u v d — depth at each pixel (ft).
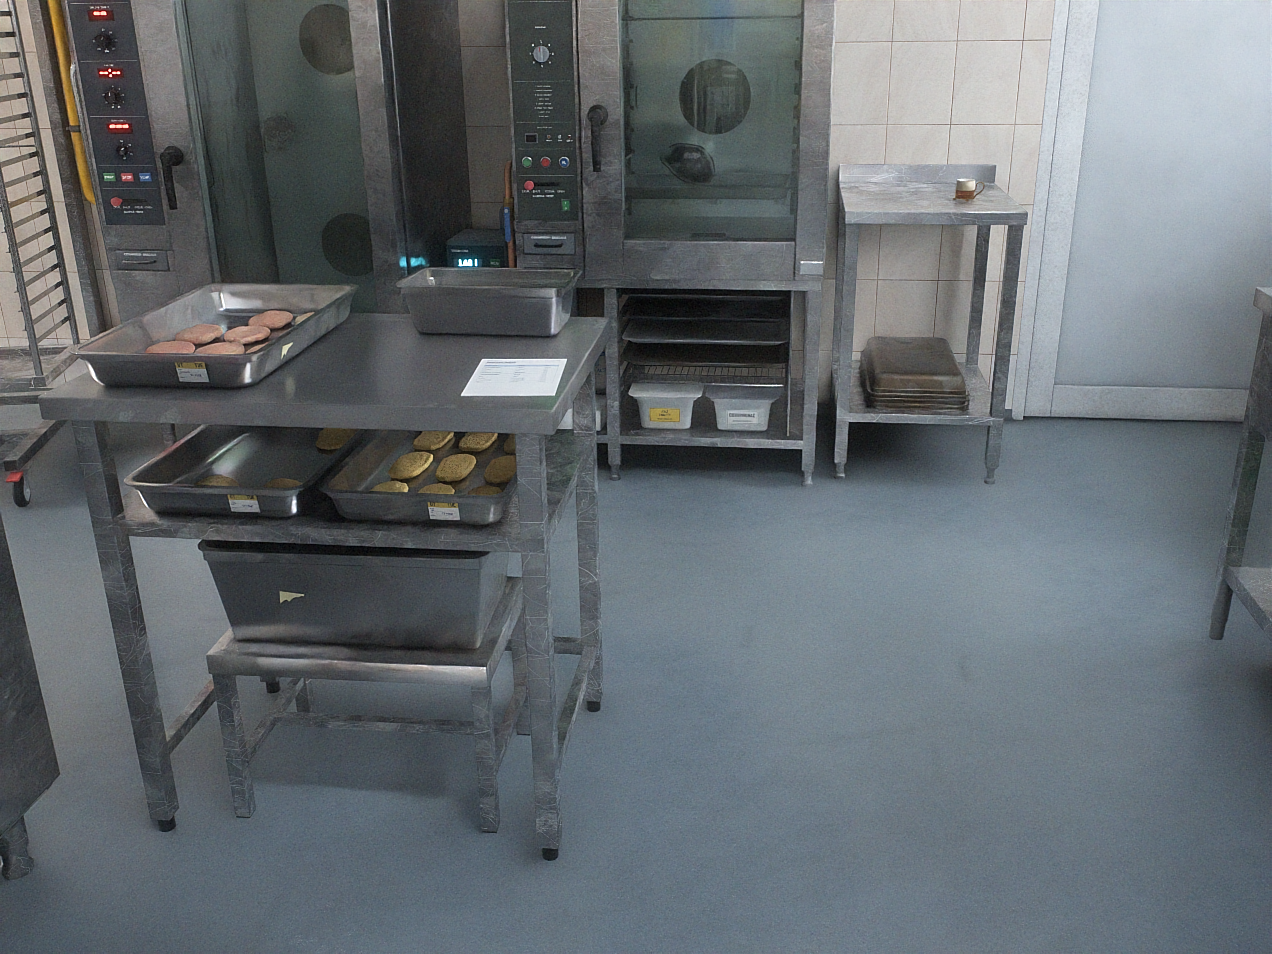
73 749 8.145
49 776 6.790
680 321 12.249
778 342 12.104
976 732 8.186
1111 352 14.051
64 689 8.879
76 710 8.606
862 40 13.066
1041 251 13.646
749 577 10.480
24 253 15.077
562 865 6.965
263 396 6.127
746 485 12.518
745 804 7.477
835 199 13.722
